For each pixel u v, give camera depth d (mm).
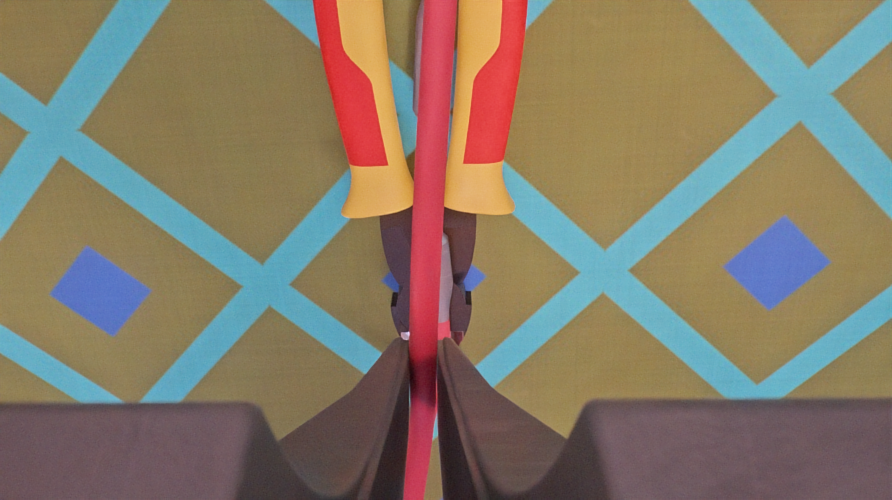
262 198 237
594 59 217
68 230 243
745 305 253
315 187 235
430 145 115
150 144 230
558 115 224
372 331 259
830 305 252
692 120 225
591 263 246
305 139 228
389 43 216
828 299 251
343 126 210
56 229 243
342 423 90
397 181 215
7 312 257
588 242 243
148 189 236
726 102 222
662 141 228
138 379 269
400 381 111
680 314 255
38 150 231
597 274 248
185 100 223
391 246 225
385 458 88
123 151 231
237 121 226
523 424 89
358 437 85
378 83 205
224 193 237
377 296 253
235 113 225
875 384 266
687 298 252
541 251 244
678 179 233
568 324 257
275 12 212
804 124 225
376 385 107
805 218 238
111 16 213
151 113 225
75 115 226
